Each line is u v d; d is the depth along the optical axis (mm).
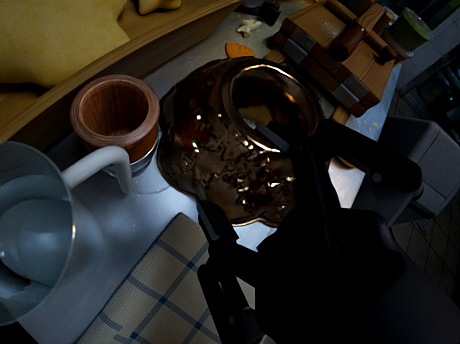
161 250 241
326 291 90
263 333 112
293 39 383
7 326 301
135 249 247
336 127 111
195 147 245
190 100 252
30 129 175
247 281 116
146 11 338
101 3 254
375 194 94
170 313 229
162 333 219
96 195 254
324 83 409
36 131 189
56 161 251
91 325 198
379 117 466
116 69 224
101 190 257
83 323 204
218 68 252
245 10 460
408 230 1586
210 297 137
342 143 106
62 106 194
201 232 264
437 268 1568
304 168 118
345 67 360
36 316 191
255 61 268
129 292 217
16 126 156
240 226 286
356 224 91
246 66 261
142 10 334
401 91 2326
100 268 229
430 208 763
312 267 99
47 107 171
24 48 200
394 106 2131
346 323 60
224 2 281
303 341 68
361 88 364
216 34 402
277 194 254
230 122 227
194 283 247
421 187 82
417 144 679
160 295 230
